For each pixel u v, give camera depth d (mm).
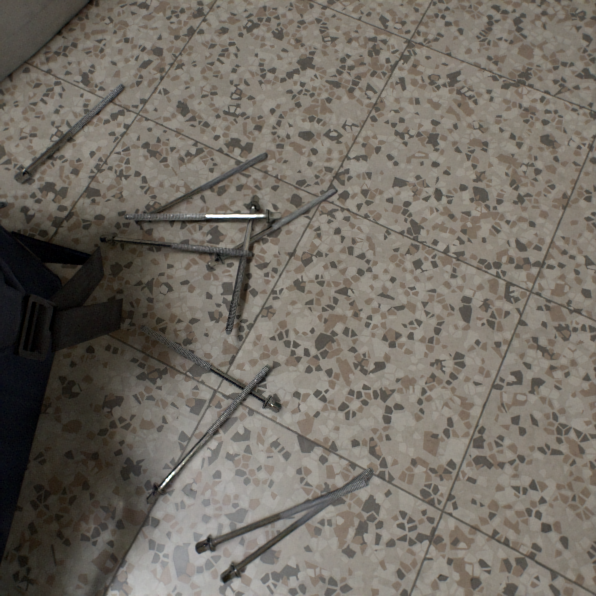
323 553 438
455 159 545
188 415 471
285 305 500
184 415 471
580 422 468
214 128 558
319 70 578
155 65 581
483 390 476
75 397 476
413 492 451
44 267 450
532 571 434
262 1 606
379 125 557
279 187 537
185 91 571
